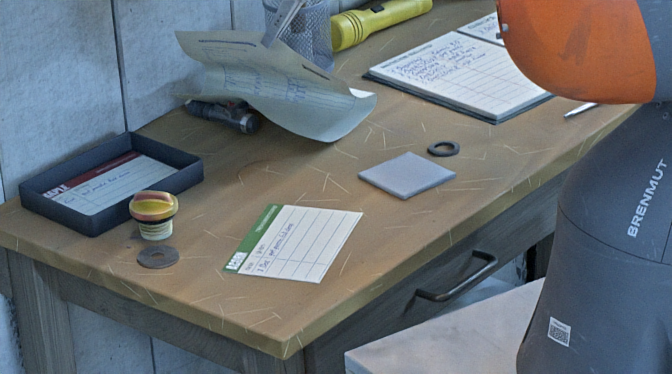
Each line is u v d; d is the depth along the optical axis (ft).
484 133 7.359
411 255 6.649
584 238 5.433
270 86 7.845
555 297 5.608
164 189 7.179
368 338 6.717
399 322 6.823
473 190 6.983
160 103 7.850
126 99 7.713
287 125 7.533
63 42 7.382
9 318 7.566
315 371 6.565
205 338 6.845
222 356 6.815
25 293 7.348
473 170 7.114
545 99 7.526
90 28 7.463
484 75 7.724
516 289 6.267
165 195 6.904
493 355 5.953
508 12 5.205
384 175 7.125
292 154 7.408
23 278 7.317
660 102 5.420
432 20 8.337
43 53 7.324
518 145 7.240
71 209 7.050
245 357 6.545
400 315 6.816
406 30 8.281
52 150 7.491
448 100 7.599
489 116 7.445
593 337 5.484
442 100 7.628
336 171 7.242
